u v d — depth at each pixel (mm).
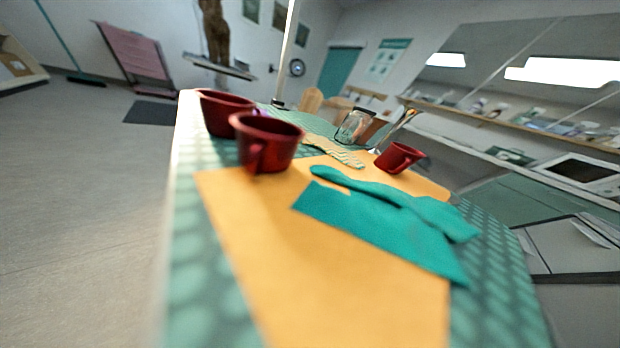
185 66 2099
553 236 502
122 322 430
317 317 85
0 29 1149
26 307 404
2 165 690
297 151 284
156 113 1582
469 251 182
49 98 1244
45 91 1314
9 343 357
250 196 147
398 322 95
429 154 1738
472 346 97
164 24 1729
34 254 489
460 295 127
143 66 1696
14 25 1363
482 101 1319
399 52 1831
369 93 2243
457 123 1534
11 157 734
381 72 2051
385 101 2089
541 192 923
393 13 1812
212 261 94
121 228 622
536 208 949
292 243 118
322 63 2953
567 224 516
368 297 102
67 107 1214
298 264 106
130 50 1563
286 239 120
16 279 437
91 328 407
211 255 96
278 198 157
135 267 535
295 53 2591
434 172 1776
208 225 112
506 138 1300
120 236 598
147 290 497
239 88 2646
